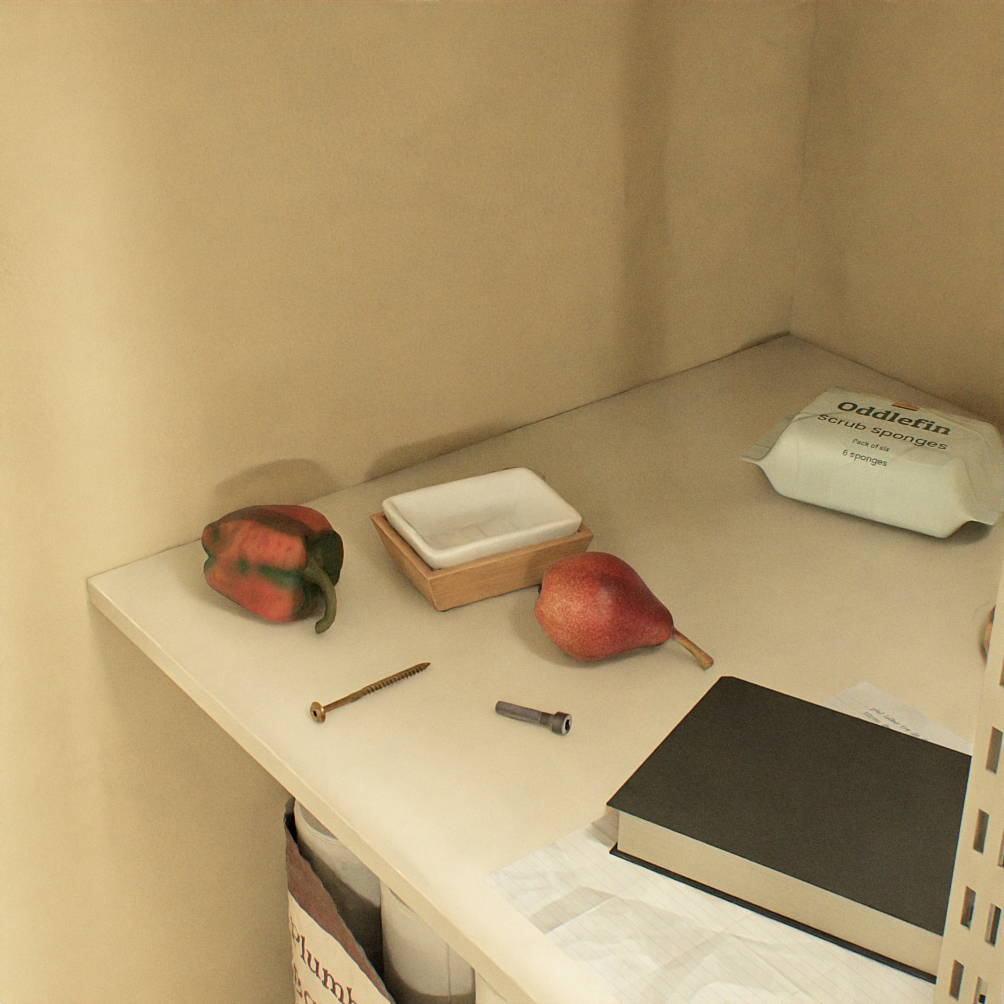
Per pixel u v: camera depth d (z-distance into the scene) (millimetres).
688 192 1387
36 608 1155
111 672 1215
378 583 1160
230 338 1168
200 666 1074
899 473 1187
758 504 1255
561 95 1266
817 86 1421
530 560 1131
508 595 1146
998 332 1347
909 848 865
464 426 1334
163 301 1125
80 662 1195
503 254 1291
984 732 529
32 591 1148
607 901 883
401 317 1253
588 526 1227
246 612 1129
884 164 1388
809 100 1433
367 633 1106
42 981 1286
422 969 1196
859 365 1471
